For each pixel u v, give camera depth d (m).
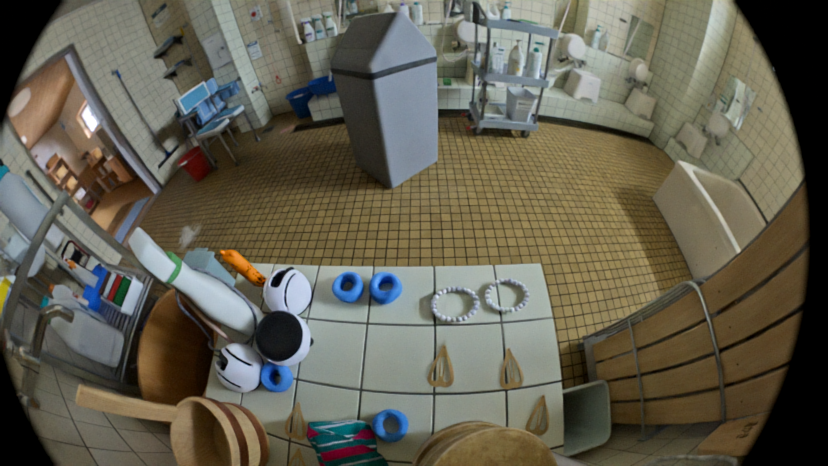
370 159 1.193
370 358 0.307
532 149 1.377
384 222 1.126
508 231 1.021
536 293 0.332
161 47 1.138
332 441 0.220
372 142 1.060
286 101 2.093
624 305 0.719
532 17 1.236
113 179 2.323
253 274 0.352
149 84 1.284
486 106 1.437
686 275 0.691
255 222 1.236
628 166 1.235
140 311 0.426
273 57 1.668
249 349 0.291
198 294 0.233
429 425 0.244
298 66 1.781
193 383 0.478
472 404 0.254
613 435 0.361
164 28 1.034
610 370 0.492
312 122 1.913
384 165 1.113
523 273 0.355
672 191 0.830
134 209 1.719
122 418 0.176
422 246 1.025
